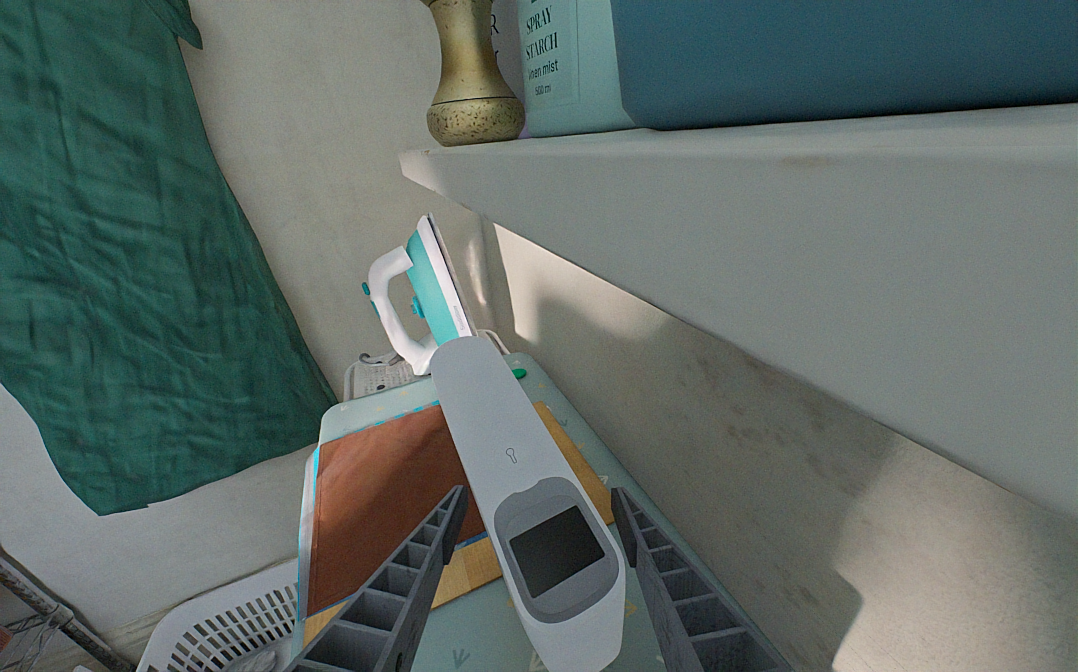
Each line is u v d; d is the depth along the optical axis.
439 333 0.674
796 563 0.280
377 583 0.097
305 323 0.830
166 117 0.560
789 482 0.268
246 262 0.671
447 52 0.234
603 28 0.170
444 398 0.172
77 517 0.804
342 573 0.348
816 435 0.240
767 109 0.059
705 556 0.386
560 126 0.202
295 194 0.732
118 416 0.682
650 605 0.101
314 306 0.824
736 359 0.284
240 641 1.070
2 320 0.572
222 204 0.632
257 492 0.939
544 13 0.186
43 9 0.487
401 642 0.082
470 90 0.232
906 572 0.211
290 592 1.071
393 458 0.471
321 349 0.865
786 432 0.260
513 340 0.887
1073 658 0.158
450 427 0.161
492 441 0.155
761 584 0.320
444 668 0.284
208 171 0.611
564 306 0.559
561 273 0.539
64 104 0.519
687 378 0.342
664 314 0.349
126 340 0.656
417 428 0.523
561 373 0.643
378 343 0.911
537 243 0.088
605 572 0.119
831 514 0.244
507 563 0.121
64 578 0.842
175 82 0.558
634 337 0.406
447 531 0.120
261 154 0.689
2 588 0.801
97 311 0.626
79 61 0.511
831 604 0.261
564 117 0.198
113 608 0.912
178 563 0.931
